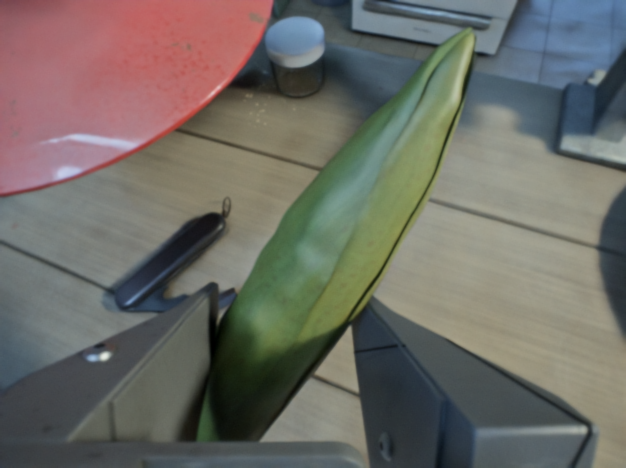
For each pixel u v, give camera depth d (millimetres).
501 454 53
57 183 146
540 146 325
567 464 54
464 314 267
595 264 274
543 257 280
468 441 54
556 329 257
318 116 363
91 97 151
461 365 71
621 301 261
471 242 291
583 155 309
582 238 284
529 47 1487
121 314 290
